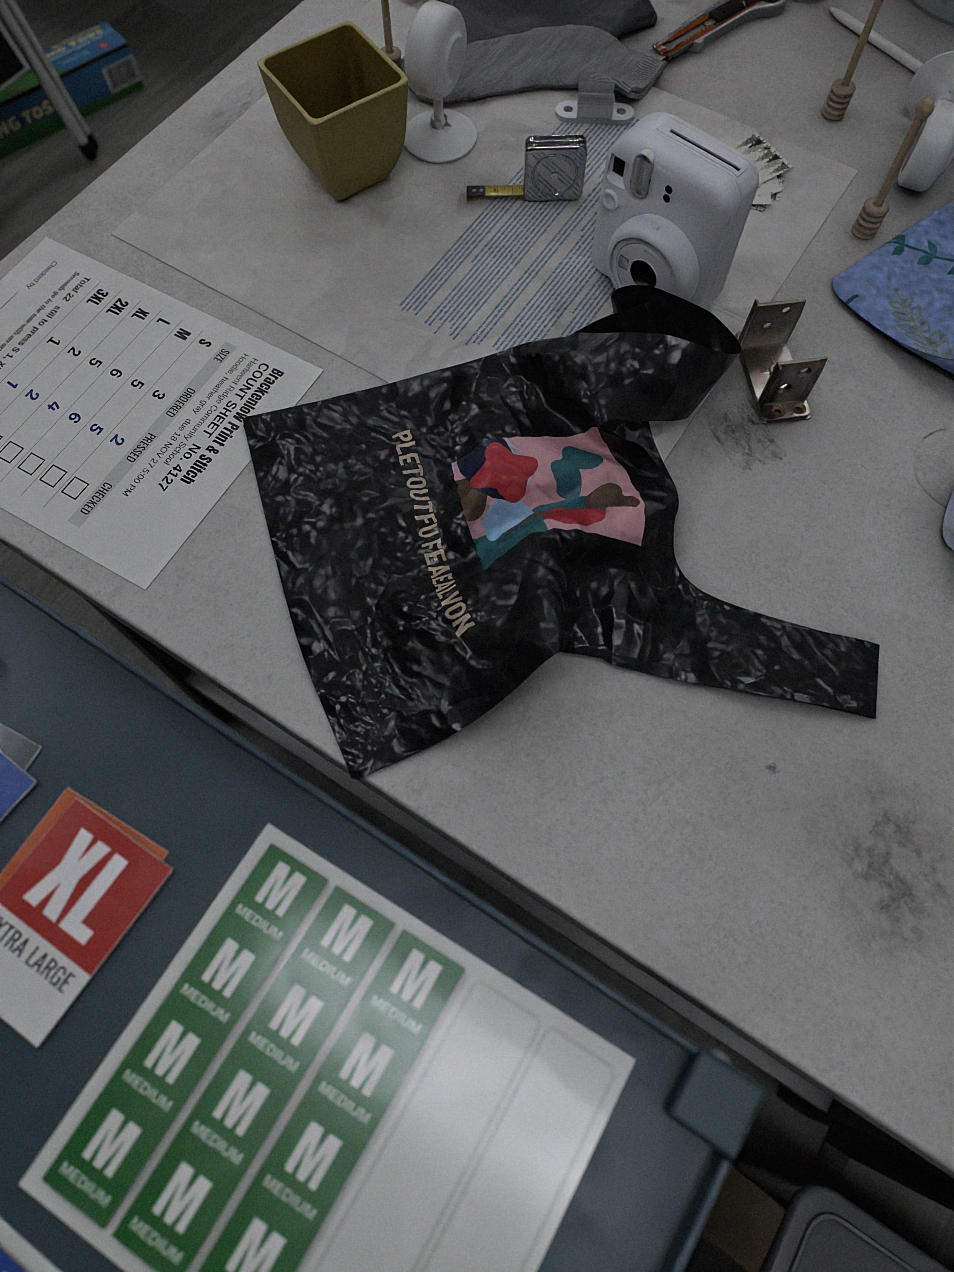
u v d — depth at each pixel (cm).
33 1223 31.8
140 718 39.6
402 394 60.7
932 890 48.0
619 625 53.8
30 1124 33.1
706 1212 30.9
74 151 180.9
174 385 62.1
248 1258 31.3
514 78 74.0
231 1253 31.3
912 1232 104.8
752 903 47.8
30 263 66.8
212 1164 32.4
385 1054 33.9
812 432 60.4
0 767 38.5
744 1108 32.2
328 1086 33.5
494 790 50.3
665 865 48.6
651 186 56.2
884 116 73.5
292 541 56.2
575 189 68.3
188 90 188.6
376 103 61.9
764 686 52.1
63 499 58.2
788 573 56.0
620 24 75.9
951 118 64.2
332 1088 33.5
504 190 69.2
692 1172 32.5
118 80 184.2
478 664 50.3
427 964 35.2
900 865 48.6
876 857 48.7
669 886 48.1
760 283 65.9
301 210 69.0
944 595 55.3
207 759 38.9
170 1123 33.0
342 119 61.2
